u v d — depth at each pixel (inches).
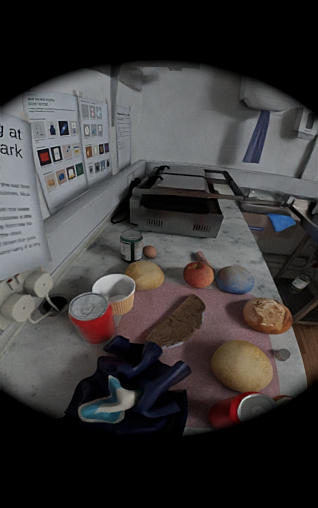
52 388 11.59
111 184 26.71
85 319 11.98
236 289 19.17
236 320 17.23
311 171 38.81
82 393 11.29
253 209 46.54
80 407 8.77
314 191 41.42
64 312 17.12
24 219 11.94
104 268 22.60
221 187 46.56
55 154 16.13
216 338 15.64
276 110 29.41
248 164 42.05
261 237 54.58
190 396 11.71
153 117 38.56
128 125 32.55
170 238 29.12
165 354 14.32
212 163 43.35
